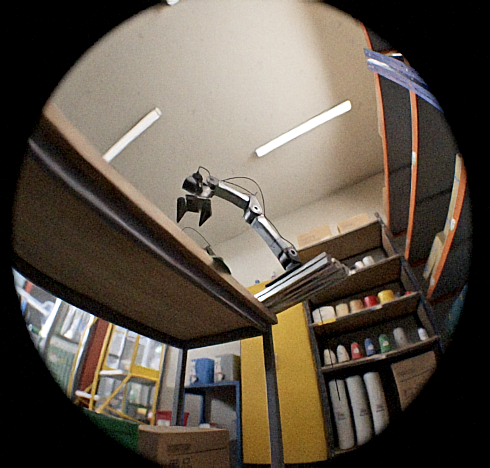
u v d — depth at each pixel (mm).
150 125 2364
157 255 479
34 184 370
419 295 1513
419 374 1203
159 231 486
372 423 1370
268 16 1649
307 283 766
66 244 511
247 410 1677
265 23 1695
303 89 2137
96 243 511
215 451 550
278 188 3084
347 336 2004
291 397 1574
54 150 313
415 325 1717
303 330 1844
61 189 387
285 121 2393
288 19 1664
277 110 2301
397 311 1725
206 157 2699
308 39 1788
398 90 1195
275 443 626
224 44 1824
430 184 1273
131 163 2706
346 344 1967
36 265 583
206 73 2008
